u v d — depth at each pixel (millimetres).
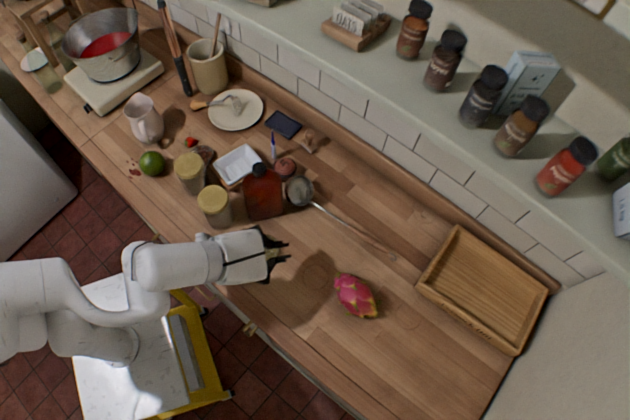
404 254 933
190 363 1308
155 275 531
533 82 491
